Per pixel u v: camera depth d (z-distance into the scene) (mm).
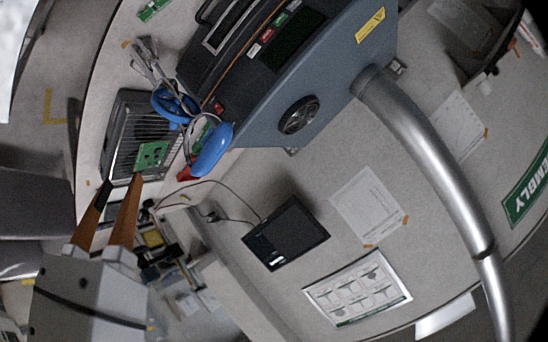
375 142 723
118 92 351
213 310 3260
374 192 745
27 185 673
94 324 59
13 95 244
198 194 1125
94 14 615
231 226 1165
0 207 435
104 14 659
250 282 1135
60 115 908
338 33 252
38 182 764
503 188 423
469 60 390
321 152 846
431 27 496
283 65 284
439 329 845
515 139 366
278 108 347
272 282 1063
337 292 862
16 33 124
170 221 1353
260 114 328
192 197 1105
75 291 68
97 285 72
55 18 451
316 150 857
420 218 650
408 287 679
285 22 271
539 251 370
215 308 3313
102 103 354
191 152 757
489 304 296
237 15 326
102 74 303
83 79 876
